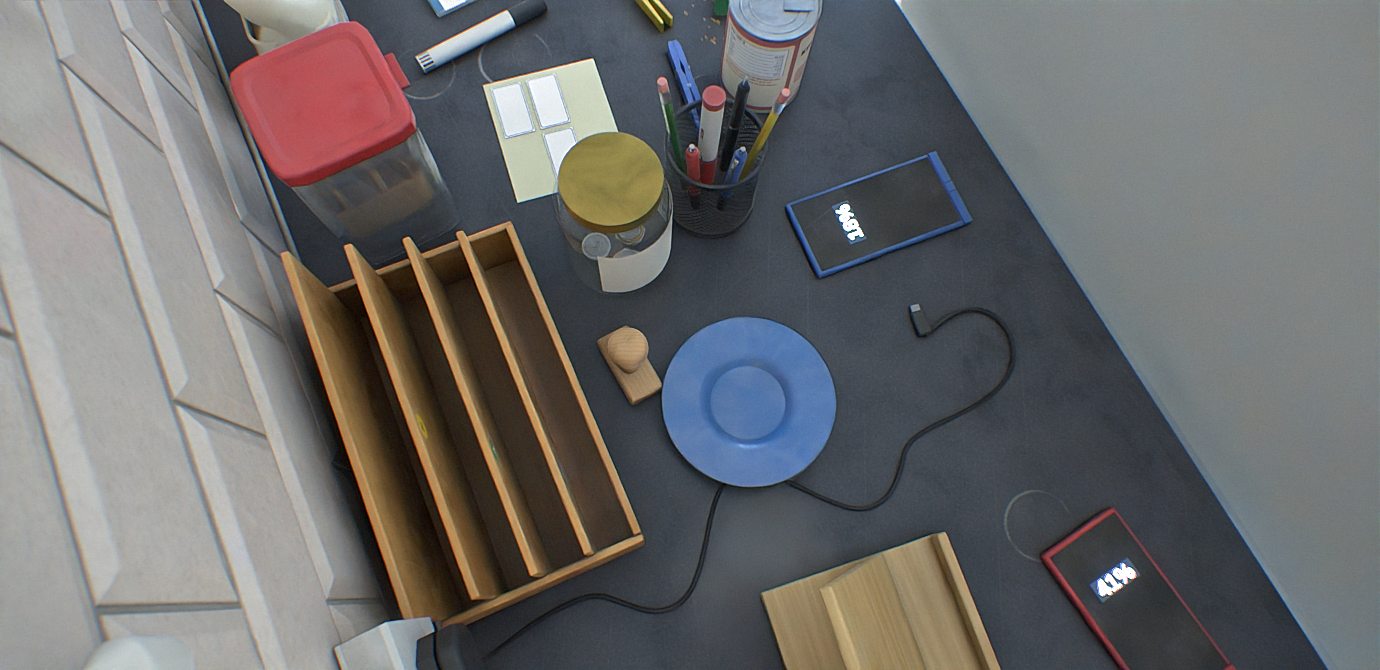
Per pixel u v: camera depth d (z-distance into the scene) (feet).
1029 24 2.440
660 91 1.977
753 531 2.232
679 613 2.164
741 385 2.328
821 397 2.294
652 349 2.362
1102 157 2.401
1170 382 2.548
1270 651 2.209
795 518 2.248
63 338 1.034
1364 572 2.177
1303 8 1.697
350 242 2.410
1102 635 2.172
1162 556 2.266
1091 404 2.379
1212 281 2.225
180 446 1.206
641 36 2.654
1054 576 2.226
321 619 1.417
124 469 1.036
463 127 2.532
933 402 2.358
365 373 2.102
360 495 1.968
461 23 2.636
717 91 2.087
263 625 1.217
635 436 2.290
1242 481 2.447
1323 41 1.689
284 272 2.203
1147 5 2.038
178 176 1.751
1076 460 2.331
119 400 1.098
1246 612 2.235
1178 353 2.461
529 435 2.243
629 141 2.028
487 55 2.608
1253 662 2.199
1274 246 2.002
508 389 2.276
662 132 2.560
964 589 2.120
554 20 2.656
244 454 1.412
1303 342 2.044
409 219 2.439
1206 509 2.309
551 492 2.204
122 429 1.073
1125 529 2.251
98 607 0.896
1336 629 2.357
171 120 1.844
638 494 2.245
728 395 2.318
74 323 1.075
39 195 1.134
